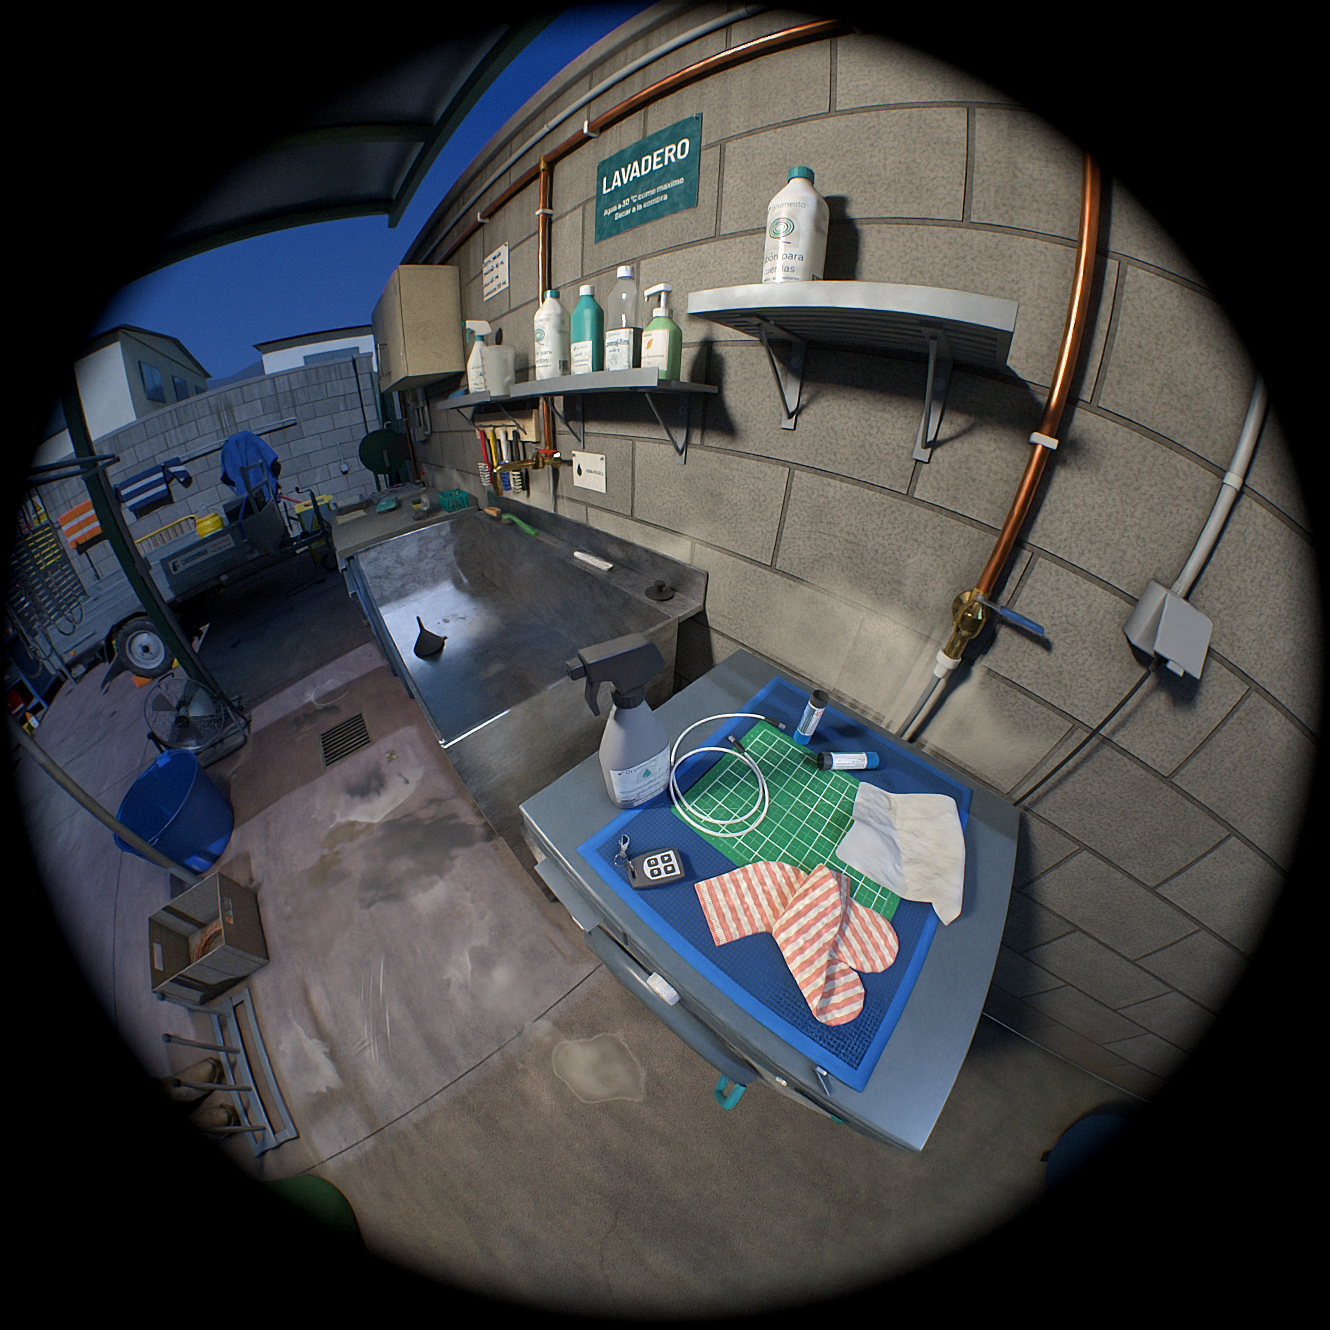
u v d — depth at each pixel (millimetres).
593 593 975
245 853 895
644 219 448
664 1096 603
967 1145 355
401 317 856
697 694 617
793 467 555
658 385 481
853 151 209
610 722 374
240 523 1861
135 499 1522
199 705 1090
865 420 439
